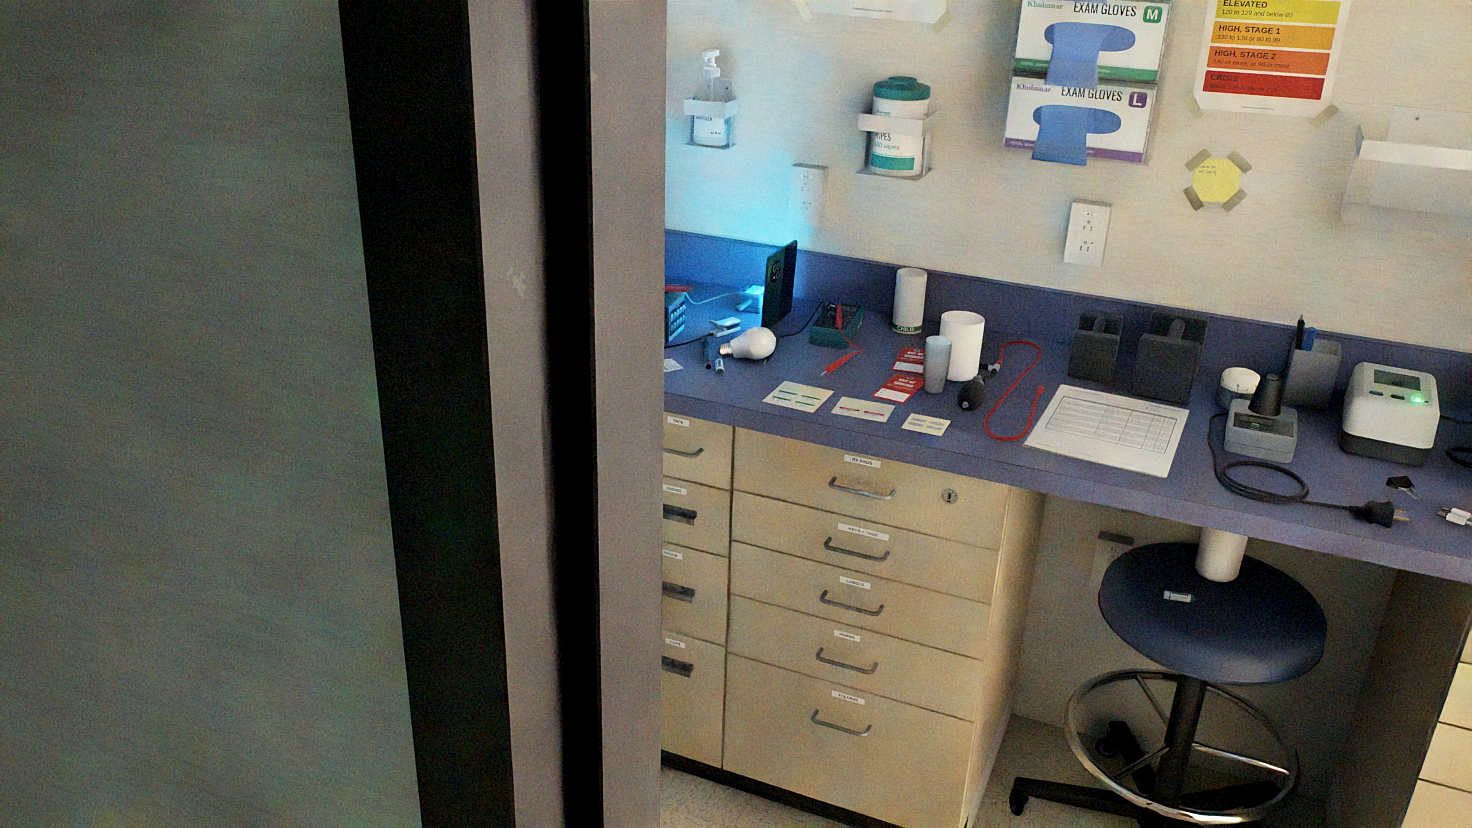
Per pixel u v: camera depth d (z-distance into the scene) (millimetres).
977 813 2400
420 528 467
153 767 631
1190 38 2032
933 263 2363
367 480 486
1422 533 1668
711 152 2461
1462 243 1987
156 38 442
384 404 450
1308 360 2026
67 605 606
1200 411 2025
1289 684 2400
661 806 2388
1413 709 1886
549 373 466
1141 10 1978
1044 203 2233
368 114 402
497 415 436
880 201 2358
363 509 493
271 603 540
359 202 418
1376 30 1921
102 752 646
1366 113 1971
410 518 467
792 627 2134
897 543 1982
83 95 468
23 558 605
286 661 552
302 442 493
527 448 461
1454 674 1699
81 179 486
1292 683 2397
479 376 426
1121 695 2561
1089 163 2174
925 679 2063
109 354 520
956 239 2326
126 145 469
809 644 2134
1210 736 2514
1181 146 2102
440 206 405
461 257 410
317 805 585
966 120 2232
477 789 514
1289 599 2053
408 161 403
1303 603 2044
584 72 418
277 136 437
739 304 2348
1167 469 1816
